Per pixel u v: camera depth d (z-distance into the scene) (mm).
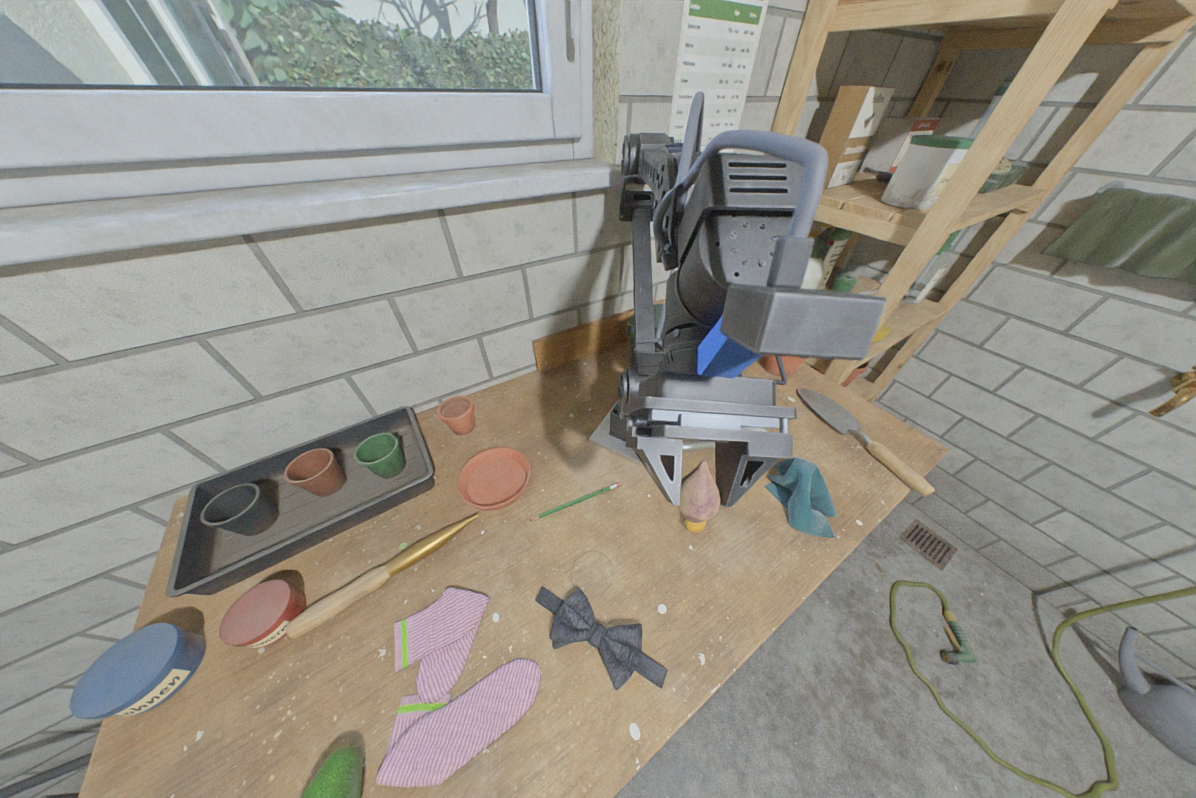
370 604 461
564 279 730
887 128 908
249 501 534
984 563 1340
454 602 451
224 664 411
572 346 838
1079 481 1063
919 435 703
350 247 495
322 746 362
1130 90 739
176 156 402
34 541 501
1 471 438
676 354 227
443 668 408
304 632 426
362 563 499
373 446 598
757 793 894
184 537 474
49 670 631
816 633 1159
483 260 612
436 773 341
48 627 585
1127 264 821
